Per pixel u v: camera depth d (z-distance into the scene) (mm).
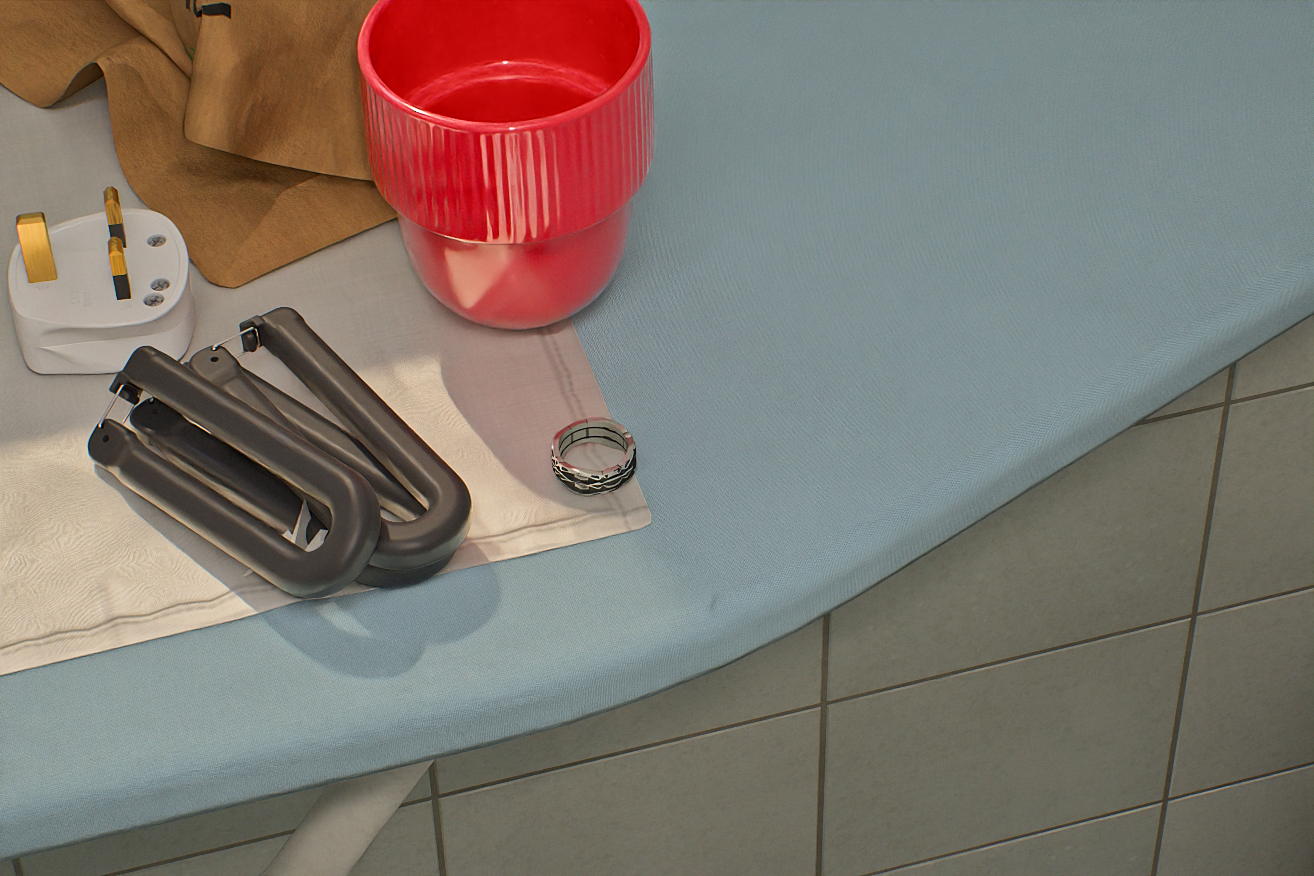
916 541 829
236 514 800
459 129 801
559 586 806
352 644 793
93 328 855
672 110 949
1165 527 1509
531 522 822
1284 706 1641
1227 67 960
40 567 813
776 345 871
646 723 1496
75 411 856
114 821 769
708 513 824
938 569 1481
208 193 913
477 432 847
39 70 962
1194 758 1650
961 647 1527
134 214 882
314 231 903
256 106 891
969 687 1551
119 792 765
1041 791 1630
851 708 1535
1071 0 986
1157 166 925
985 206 913
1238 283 887
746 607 802
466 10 863
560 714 792
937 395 855
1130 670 1580
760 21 981
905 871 1644
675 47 972
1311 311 902
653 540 817
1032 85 955
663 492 830
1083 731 1604
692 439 845
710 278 893
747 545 815
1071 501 1475
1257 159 927
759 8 986
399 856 1511
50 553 817
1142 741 1626
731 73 962
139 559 815
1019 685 1562
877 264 896
